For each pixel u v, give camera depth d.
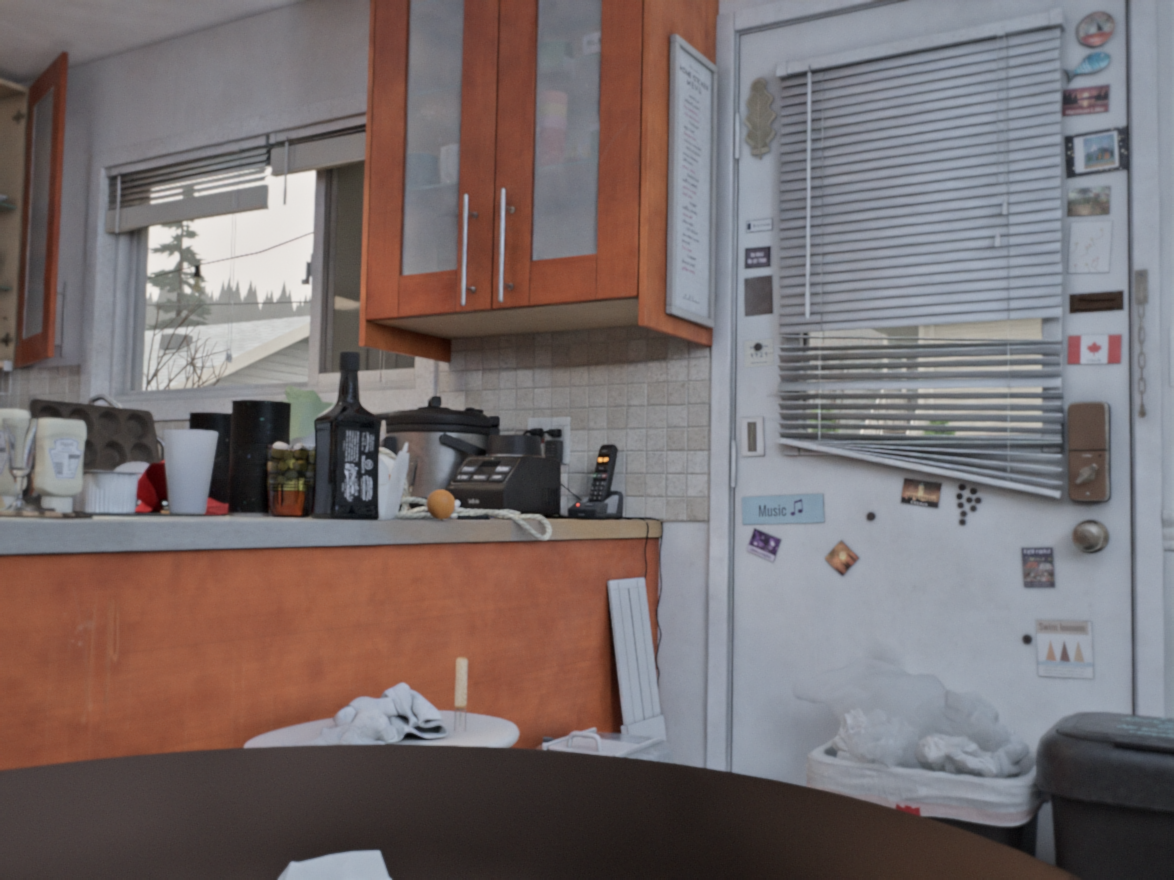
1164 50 2.173
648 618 2.557
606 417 2.744
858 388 2.399
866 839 0.324
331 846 0.376
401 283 2.662
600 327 2.746
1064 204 2.248
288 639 1.652
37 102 3.903
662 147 2.401
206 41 3.578
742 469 2.562
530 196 2.490
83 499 1.865
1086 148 2.230
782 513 2.505
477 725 1.651
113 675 1.402
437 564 1.948
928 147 2.358
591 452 2.759
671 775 0.374
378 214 2.712
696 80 2.528
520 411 2.872
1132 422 2.161
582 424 2.775
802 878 0.330
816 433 2.443
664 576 2.645
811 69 2.493
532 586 2.197
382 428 3.100
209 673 1.528
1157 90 2.162
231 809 0.375
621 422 2.720
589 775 0.384
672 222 2.405
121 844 0.356
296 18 3.379
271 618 1.624
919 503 2.353
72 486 1.787
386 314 2.680
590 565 2.385
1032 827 1.976
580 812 0.377
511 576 2.137
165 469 1.995
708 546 2.593
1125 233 2.188
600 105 2.412
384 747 0.397
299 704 1.668
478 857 0.375
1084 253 2.221
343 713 1.537
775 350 2.539
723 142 2.619
